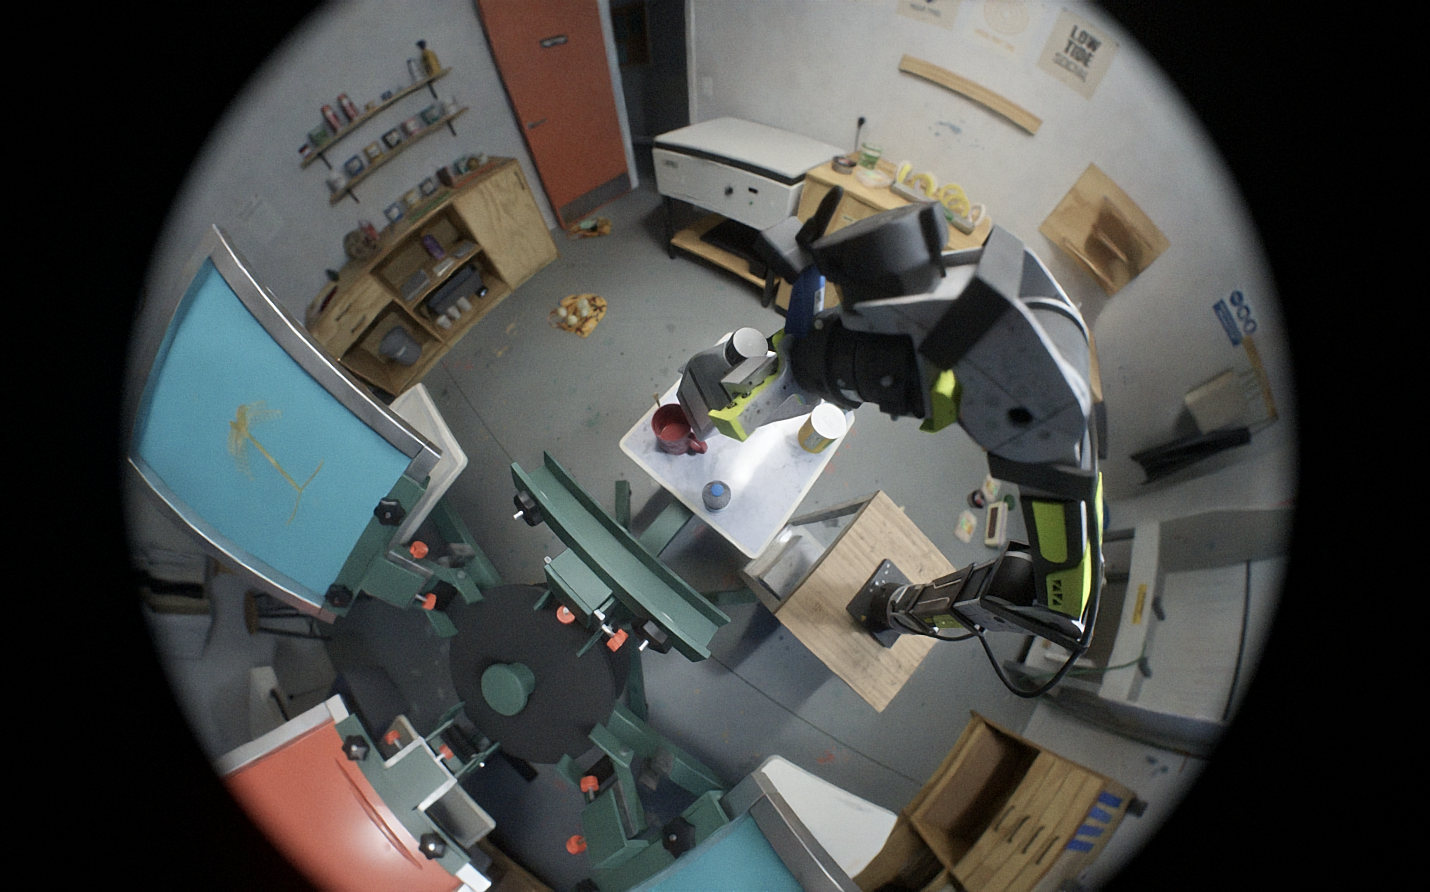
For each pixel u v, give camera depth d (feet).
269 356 0.619
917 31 1.490
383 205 3.415
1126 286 1.946
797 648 3.987
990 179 2.687
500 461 4.987
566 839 2.603
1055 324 0.247
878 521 1.902
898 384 0.432
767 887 0.491
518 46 2.612
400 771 0.707
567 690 1.409
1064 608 0.360
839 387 0.597
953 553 4.383
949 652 3.788
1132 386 2.640
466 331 6.111
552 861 2.333
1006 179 2.498
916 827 2.225
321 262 2.928
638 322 6.001
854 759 3.254
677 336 5.858
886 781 3.027
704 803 0.831
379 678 3.147
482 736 1.481
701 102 4.457
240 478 0.568
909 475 4.886
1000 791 2.254
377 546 1.163
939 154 2.949
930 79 2.007
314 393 0.862
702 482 2.011
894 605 1.426
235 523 0.539
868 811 1.166
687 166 4.077
